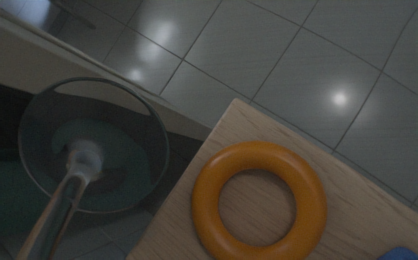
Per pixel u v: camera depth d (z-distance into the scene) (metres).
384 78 0.874
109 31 1.230
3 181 0.561
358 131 0.882
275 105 0.974
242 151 0.219
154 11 1.174
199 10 1.111
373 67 0.890
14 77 0.188
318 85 0.939
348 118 0.897
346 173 0.214
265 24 1.023
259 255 0.207
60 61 0.215
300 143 0.227
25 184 0.618
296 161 0.208
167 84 1.111
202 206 0.223
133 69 1.167
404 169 0.818
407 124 0.832
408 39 0.860
